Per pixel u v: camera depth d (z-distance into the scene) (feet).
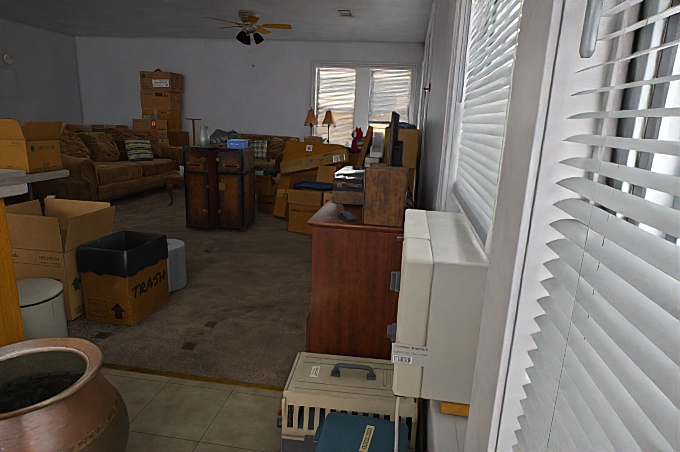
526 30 1.635
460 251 2.812
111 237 8.467
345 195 6.790
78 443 3.994
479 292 2.620
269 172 16.602
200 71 24.958
